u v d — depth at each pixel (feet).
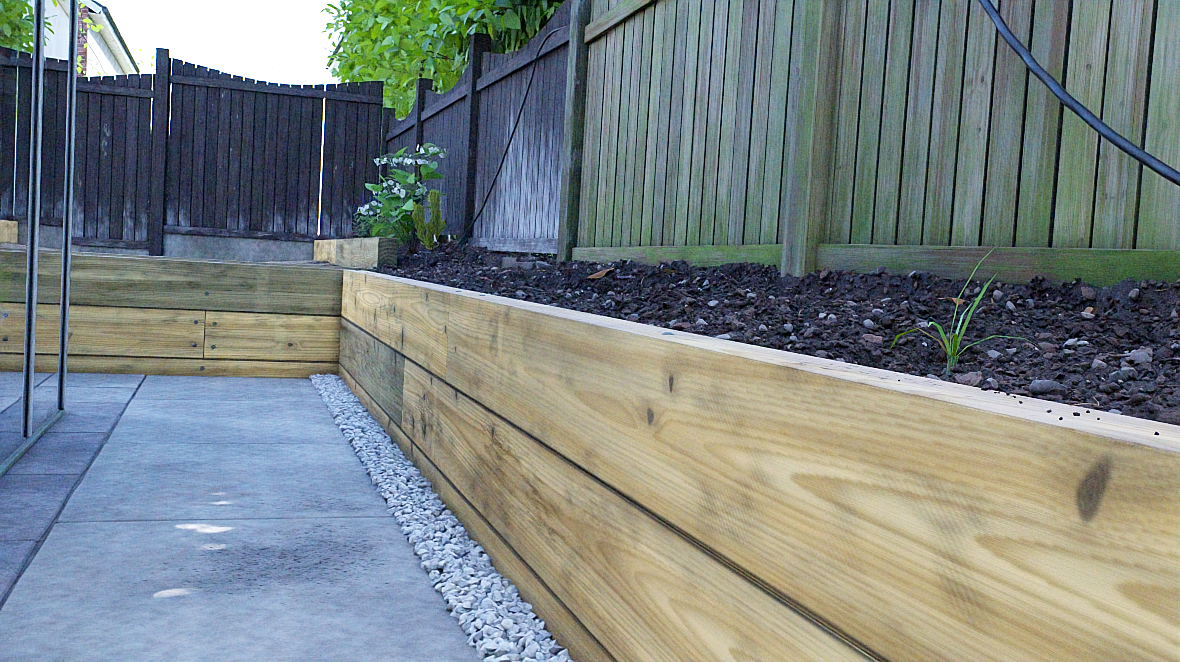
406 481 8.731
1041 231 6.379
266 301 15.591
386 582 6.220
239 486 8.478
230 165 32.505
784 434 3.243
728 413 3.607
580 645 4.941
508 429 6.354
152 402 12.616
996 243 6.744
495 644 5.142
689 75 11.417
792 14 9.347
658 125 12.192
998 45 6.808
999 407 2.452
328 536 7.145
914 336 4.865
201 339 15.366
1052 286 6.023
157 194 31.806
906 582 2.644
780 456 3.261
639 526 4.317
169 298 15.211
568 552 5.173
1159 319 5.256
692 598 3.813
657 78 12.278
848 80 8.450
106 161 31.516
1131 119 5.788
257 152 32.704
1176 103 5.517
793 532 3.170
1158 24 5.647
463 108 22.658
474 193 21.277
